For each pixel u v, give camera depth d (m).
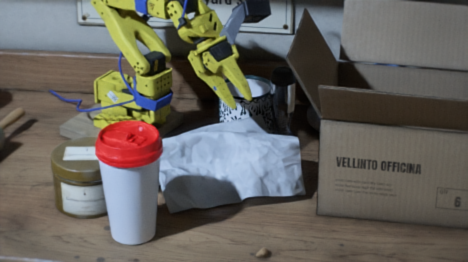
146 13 1.705
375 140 1.575
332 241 1.587
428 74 1.726
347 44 1.744
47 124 1.892
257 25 1.913
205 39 1.690
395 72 1.735
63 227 1.618
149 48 1.797
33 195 1.694
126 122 1.569
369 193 1.614
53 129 1.877
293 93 1.756
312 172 1.754
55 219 1.636
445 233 1.603
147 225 1.570
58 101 1.967
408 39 1.731
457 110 1.485
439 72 1.721
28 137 1.853
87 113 1.889
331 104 1.529
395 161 1.584
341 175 1.610
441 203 1.599
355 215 1.634
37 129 1.877
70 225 1.623
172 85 1.965
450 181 1.581
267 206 1.668
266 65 1.927
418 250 1.566
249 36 1.929
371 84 1.751
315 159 1.789
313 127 1.854
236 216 1.644
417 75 1.730
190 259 1.549
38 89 2.000
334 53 1.924
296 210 1.658
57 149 1.658
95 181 1.614
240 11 1.688
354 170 1.602
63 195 1.633
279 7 1.893
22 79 1.995
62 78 1.984
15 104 1.957
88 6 1.934
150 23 1.934
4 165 1.773
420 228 1.615
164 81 1.783
